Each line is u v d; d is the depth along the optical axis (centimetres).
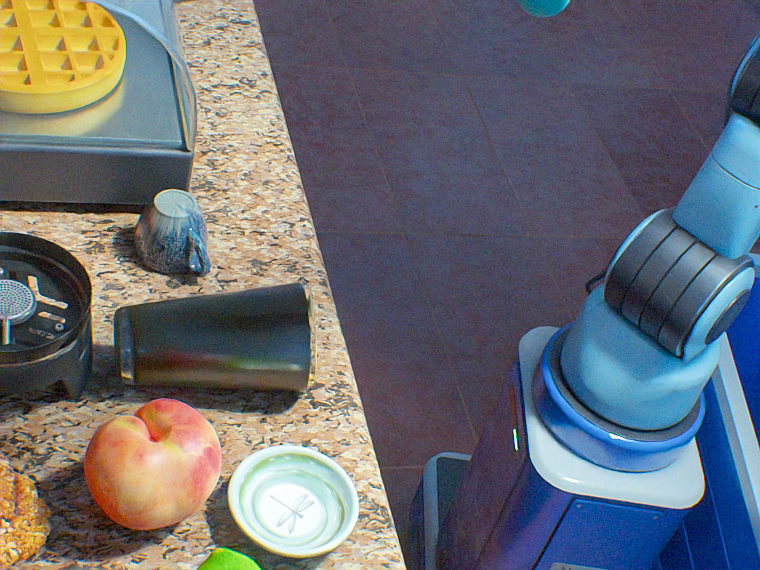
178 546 83.4
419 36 318.6
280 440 92.3
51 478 85.2
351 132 279.7
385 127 284.2
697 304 120.3
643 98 321.1
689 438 134.5
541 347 146.6
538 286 254.0
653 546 139.7
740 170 116.7
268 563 84.1
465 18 331.2
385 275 245.6
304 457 89.2
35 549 80.3
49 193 103.3
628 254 123.9
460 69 311.0
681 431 134.0
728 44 355.2
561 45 332.2
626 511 134.4
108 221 106.0
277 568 83.9
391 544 87.7
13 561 79.1
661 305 122.5
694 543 142.6
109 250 103.4
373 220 257.8
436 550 175.0
